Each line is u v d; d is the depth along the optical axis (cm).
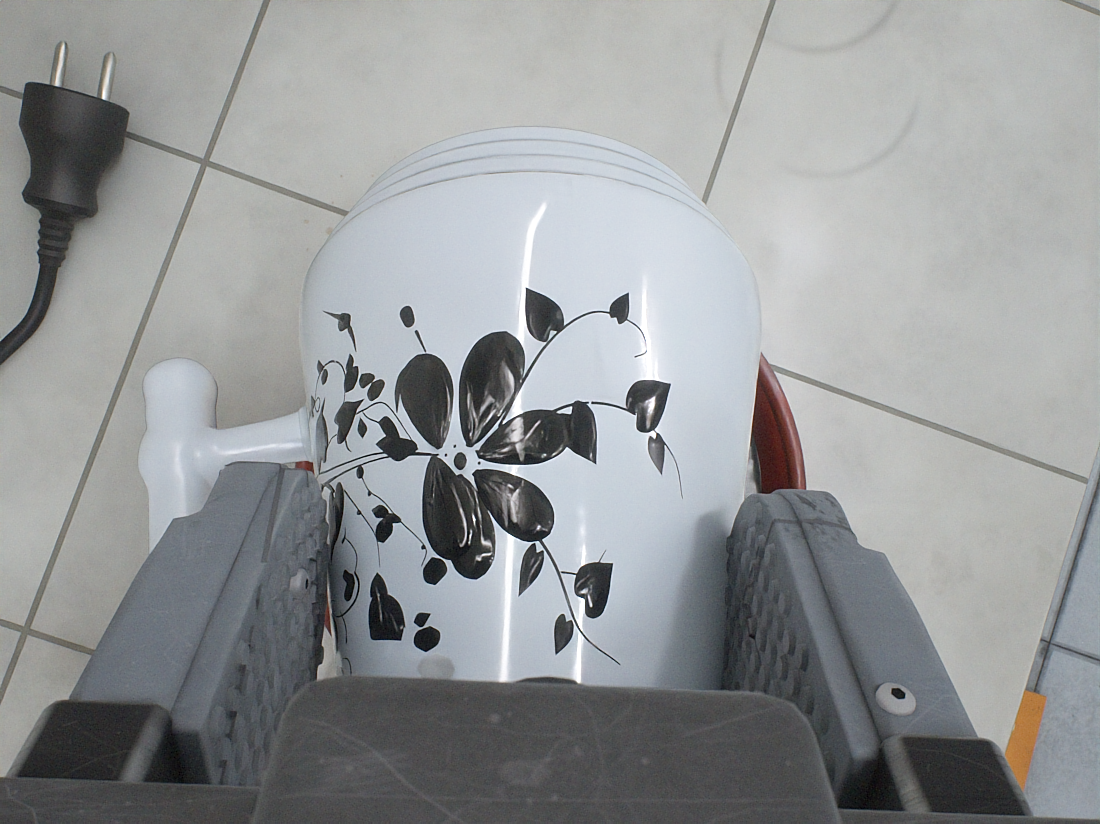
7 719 36.4
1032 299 40.4
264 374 37.8
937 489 39.7
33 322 36.2
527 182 13.6
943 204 40.3
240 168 38.1
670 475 13.0
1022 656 39.6
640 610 12.3
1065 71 41.0
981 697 39.4
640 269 13.6
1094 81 41.1
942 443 39.8
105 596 36.9
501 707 5.3
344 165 38.4
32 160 35.0
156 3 38.1
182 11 38.2
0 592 36.6
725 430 14.1
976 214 40.4
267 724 10.7
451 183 13.8
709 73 39.8
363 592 13.0
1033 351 40.3
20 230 37.3
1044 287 40.5
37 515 36.8
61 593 36.8
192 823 6.9
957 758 8.5
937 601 39.5
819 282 39.7
